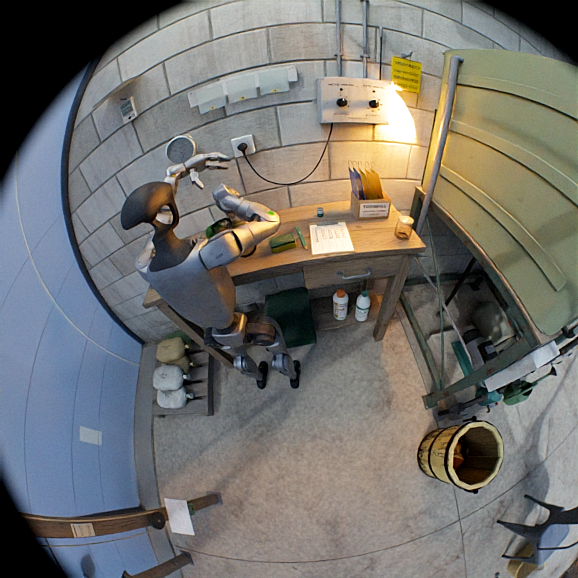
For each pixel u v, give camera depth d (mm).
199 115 389
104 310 989
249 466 1091
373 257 764
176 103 293
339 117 504
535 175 269
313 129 587
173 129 389
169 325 1440
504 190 402
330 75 369
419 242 753
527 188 318
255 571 671
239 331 703
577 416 1003
